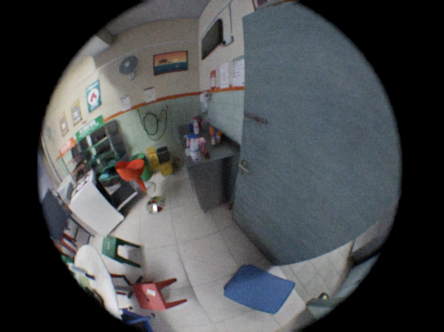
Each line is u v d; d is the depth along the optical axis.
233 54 0.601
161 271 0.713
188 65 1.349
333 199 0.251
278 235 0.620
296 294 0.329
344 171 0.198
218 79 1.014
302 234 0.420
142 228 1.151
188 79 1.539
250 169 0.712
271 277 0.510
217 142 1.204
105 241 0.495
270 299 0.311
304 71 0.191
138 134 1.722
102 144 1.335
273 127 0.445
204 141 1.212
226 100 1.019
